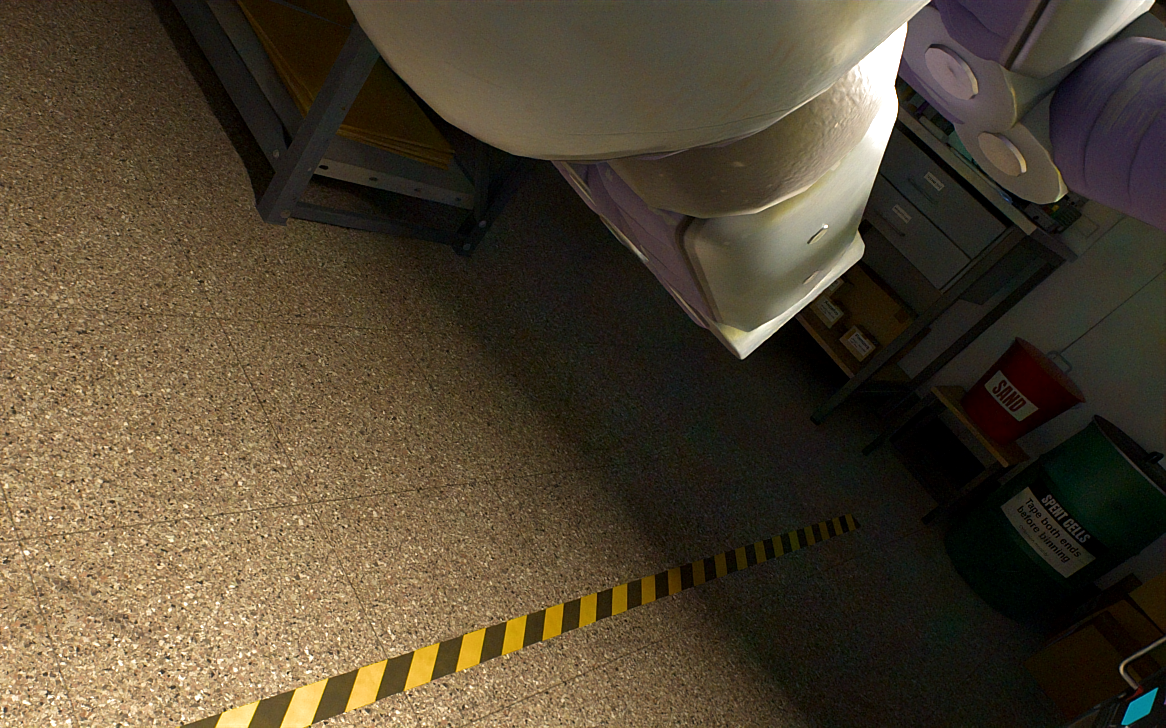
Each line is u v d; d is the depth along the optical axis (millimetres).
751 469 2414
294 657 1135
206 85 2051
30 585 996
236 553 1192
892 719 1940
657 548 1843
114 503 1133
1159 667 2586
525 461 1769
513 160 2139
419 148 2110
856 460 2991
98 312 1348
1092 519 2578
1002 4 92
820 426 3011
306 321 1650
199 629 1082
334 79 1652
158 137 1779
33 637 959
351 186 2141
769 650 1832
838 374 3593
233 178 1843
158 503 1173
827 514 2516
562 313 2374
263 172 1934
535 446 1830
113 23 1988
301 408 1473
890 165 2836
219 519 1214
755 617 1889
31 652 947
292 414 1450
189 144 1831
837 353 3064
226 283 1585
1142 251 3008
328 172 1859
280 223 1824
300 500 1328
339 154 1877
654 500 1974
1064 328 3152
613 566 1701
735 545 2058
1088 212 3081
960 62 108
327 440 1457
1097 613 2738
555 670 1407
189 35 2174
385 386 1658
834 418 3164
